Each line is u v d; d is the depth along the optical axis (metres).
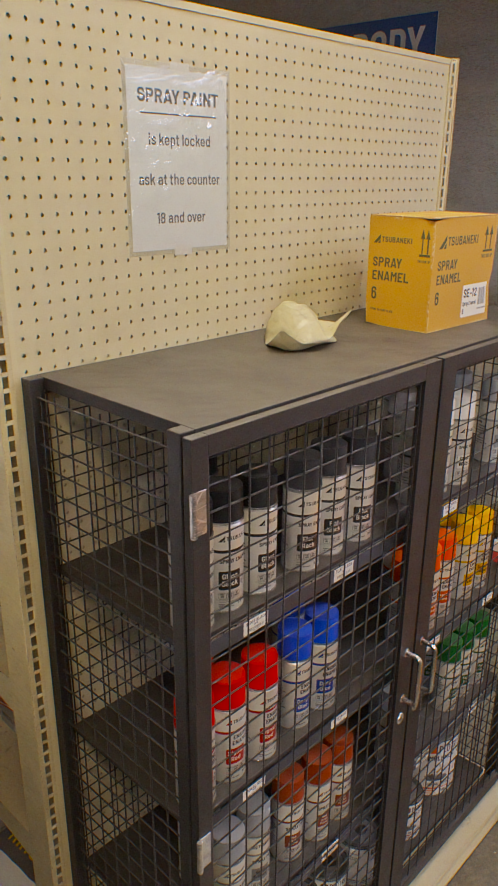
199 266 1.334
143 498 1.375
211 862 1.136
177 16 1.171
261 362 1.221
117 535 1.324
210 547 1.032
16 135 1.030
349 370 1.177
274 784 1.420
